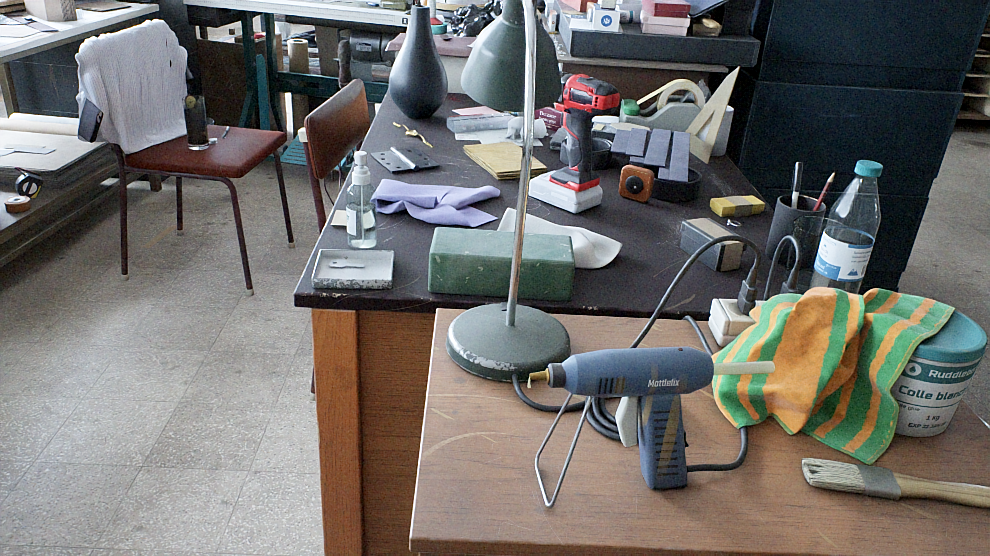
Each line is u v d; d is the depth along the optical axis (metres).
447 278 1.069
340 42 3.283
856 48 1.959
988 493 0.734
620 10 1.946
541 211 1.372
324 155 1.791
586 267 1.172
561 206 1.381
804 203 1.243
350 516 1.250
